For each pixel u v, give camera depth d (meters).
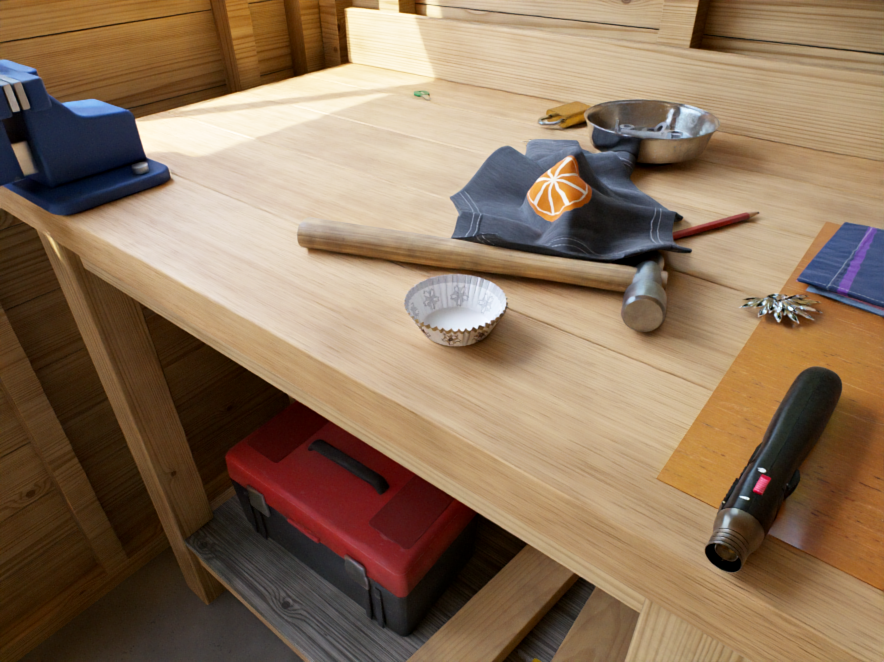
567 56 0.879
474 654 0.910
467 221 0.562
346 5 1.153
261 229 0.587
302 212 0.617
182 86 1.057
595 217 0.529
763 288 0.490
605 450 0.352
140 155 0.693
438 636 0.932
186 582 1.282
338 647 0.959
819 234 0.562
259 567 1.074
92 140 0.648
